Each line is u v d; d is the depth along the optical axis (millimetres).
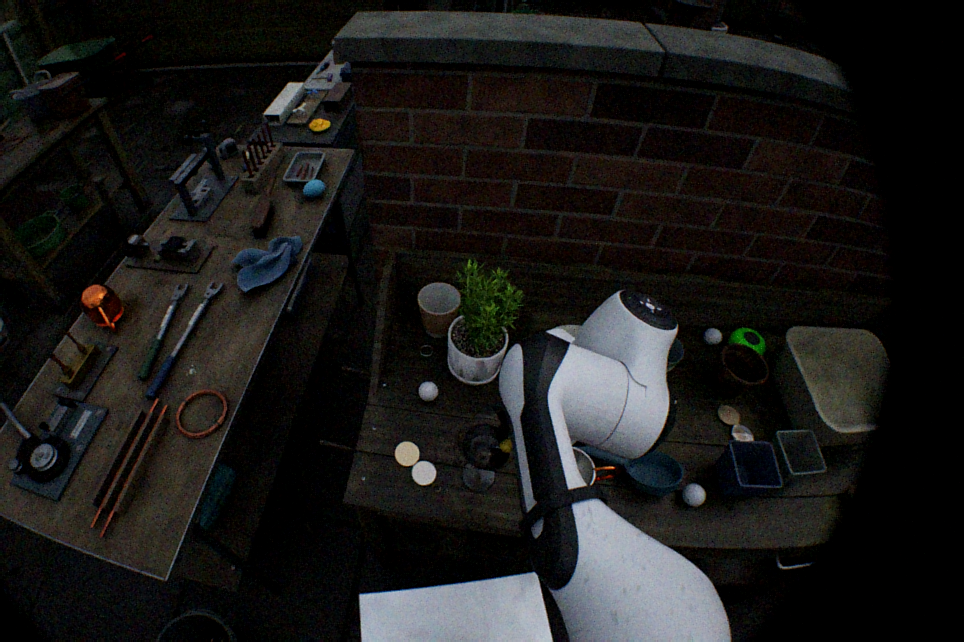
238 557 1133
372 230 1094
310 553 1511
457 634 794
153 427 927
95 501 808
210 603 1400
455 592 847
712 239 926
